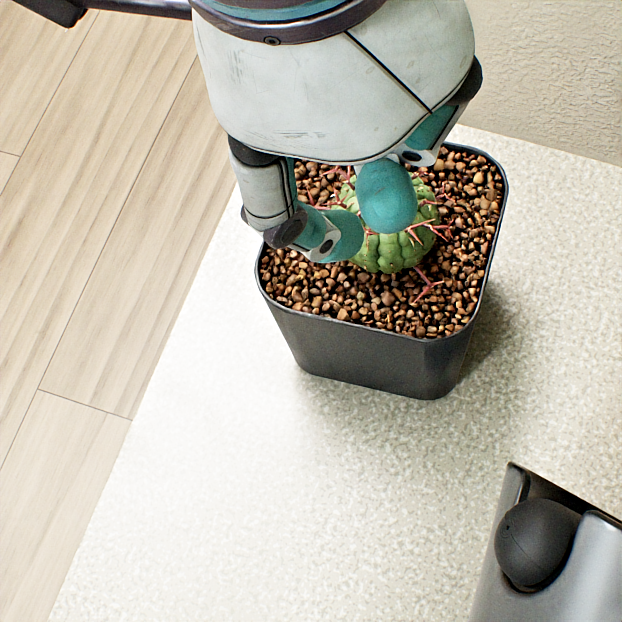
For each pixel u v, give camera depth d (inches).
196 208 65.08
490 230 18.78
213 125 67.28
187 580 20.03
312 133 11.88
